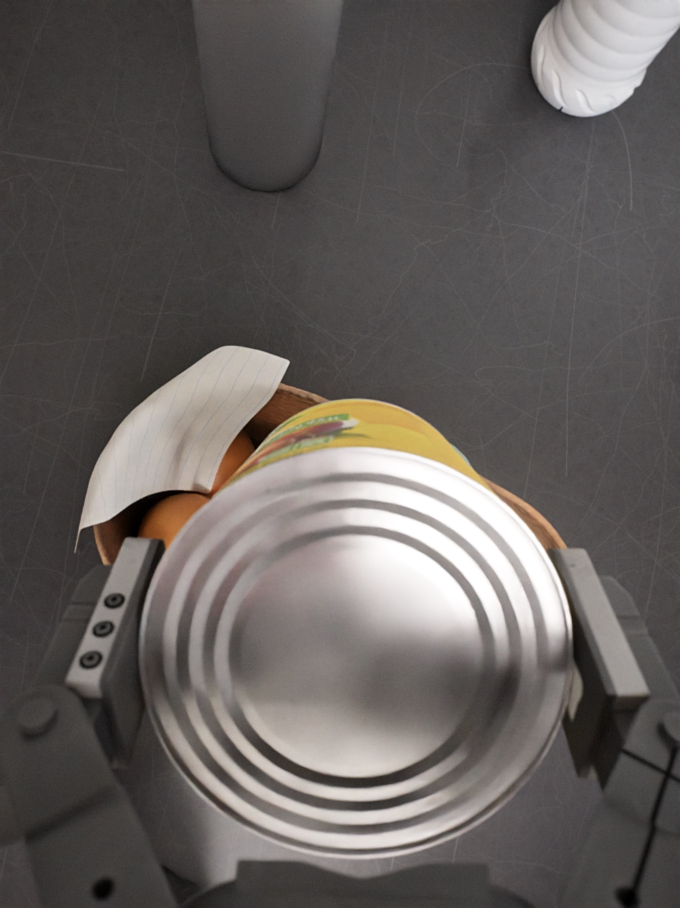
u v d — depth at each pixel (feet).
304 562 0.391
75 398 1.496
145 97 1.611
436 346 1.610
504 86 1.728
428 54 1.715
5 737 0.317
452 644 0.396
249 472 0.394
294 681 0.401
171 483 1.221
